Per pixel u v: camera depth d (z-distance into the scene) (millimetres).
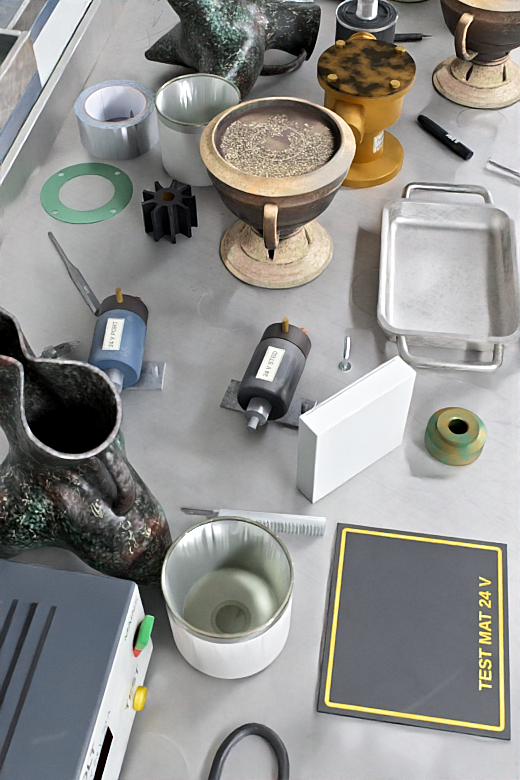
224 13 1170
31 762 584
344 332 979
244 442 893
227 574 781
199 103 1136
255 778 701
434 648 759
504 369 946
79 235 1077
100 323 923
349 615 777
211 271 1038
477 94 1221
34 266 1046
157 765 707
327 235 1061
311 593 794
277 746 707
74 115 1221
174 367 952
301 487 850
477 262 1037
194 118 1149
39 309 1005
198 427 905
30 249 1063
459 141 1158
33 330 986
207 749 714
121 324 912
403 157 1144
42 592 656
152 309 1003
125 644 652
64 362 664
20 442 697
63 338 978
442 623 772
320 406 778
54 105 1167
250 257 1027
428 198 1111
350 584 795
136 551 734
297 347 902
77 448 852
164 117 1059
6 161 1066
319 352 963
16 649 629
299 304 1005
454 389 930
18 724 598
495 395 925
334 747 714
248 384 869
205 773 703
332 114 961
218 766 698
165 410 918
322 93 1246
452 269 1030
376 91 1022
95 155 1166
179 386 936
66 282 1030
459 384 934
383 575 800
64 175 1143
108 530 719
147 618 674
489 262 1037
